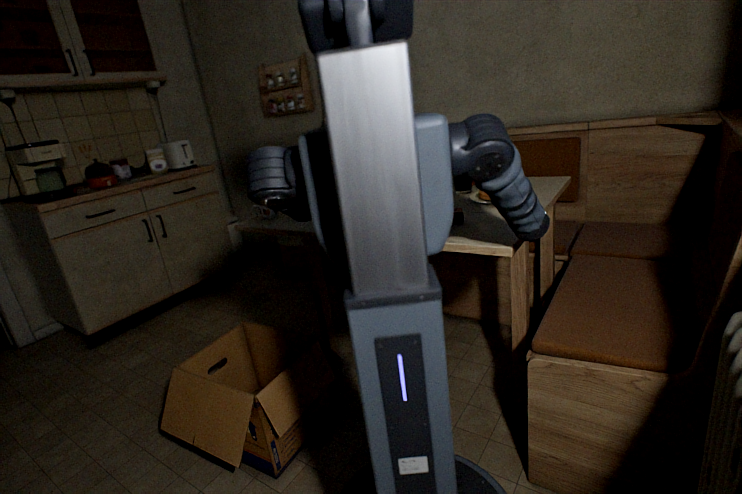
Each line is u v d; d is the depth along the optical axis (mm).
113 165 2725
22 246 2472
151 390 1910
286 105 2915
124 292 2454
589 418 1028
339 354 1970
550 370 1045
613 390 969
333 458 1391
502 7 1940
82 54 2407
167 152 2776
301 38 2655
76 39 2377
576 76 1863
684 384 875
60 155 2185
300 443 1436
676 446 928
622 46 1732
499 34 1986
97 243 2314
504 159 665
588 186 1923
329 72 488
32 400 1972
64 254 2188
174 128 3221
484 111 2149
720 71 1587
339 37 667
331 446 1441
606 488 1067
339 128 509
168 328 2490
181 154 2774
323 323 1914
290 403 1325
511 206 771
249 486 1332
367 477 1044
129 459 1520
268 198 693
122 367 2139
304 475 1342
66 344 2481
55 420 1801
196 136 3379
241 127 3273
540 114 2001
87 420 1769
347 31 609
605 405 992
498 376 1661
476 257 1925
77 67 2392
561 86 1910
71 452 1598
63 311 2438
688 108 1678
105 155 2831
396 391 615
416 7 2169
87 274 2285
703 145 1636
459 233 1099
